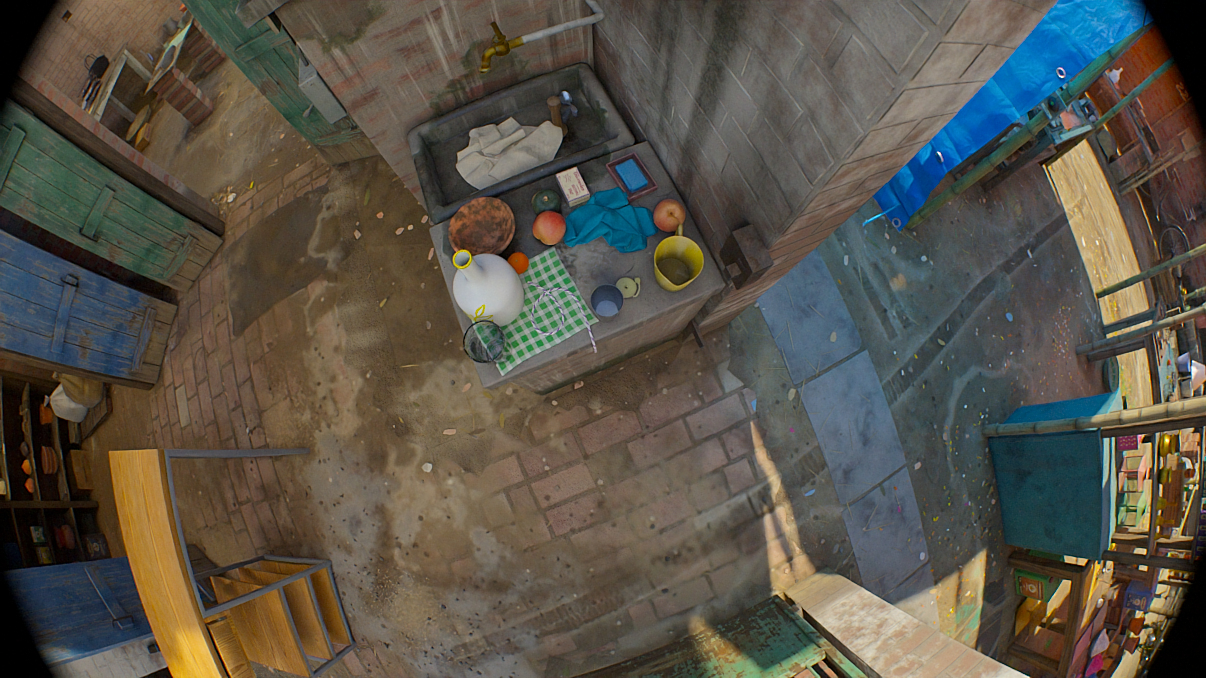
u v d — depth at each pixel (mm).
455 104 1225
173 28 1606
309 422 1858
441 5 840
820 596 1488
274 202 2074
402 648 1665
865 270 1941
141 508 828
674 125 983
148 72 2047
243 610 1240
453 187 1267
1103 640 663
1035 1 165
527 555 1754
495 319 997
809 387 1852
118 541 1683
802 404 1842
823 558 1717
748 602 1695
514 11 960
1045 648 1410
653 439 1834
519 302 1029
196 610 789
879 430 1809
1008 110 471
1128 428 719
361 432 1849
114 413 1865
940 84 345
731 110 714
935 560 1678
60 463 1368
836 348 1878
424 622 1694
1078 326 1865
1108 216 2043
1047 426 1267
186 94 1906
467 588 1728
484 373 1082
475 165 1273
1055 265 1945
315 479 1811
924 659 771
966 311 1899
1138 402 1714
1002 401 1807
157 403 1885
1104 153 2209
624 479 1810
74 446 1751
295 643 1229
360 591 1716
